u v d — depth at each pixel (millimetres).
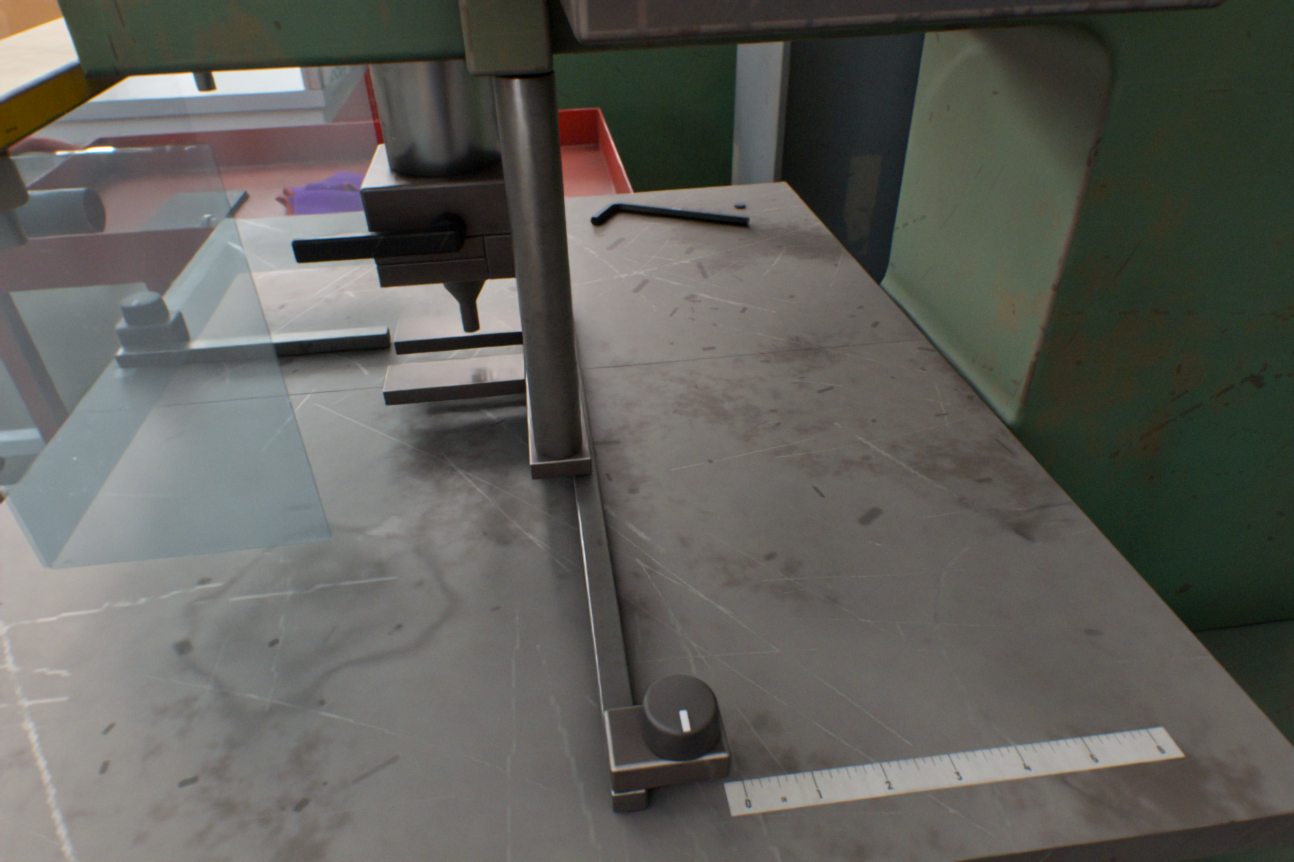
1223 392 474
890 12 246
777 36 340
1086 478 498
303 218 773
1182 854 283
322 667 338
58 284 1009
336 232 741
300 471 449
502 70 305
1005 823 276
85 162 1296
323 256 408
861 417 475
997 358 484
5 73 311
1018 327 460
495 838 277
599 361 537
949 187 521
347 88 1724
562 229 352
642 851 272
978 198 488
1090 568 371
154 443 475
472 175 424
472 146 422
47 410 1099
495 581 375
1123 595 357
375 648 345
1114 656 331
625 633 348
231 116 1489
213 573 386
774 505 413
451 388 474
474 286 478
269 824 284
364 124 1379
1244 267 429
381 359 548
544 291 361
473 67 303
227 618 362
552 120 327
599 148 1426
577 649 341
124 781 299
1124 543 534
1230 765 291
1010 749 298
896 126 1305
